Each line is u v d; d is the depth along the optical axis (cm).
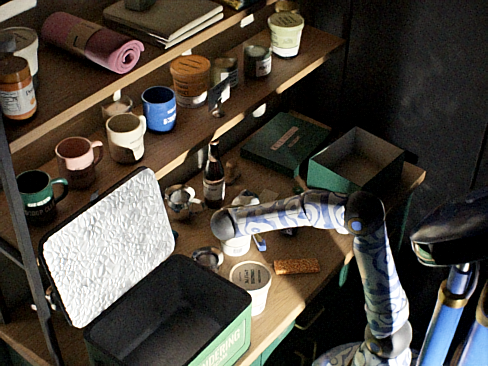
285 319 178.2
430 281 257.8
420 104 221.5
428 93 217.3
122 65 139.0
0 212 152.2
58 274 144.0
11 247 147.5
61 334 172.8
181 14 154.7
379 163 224.5
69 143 158.6
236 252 193.7
